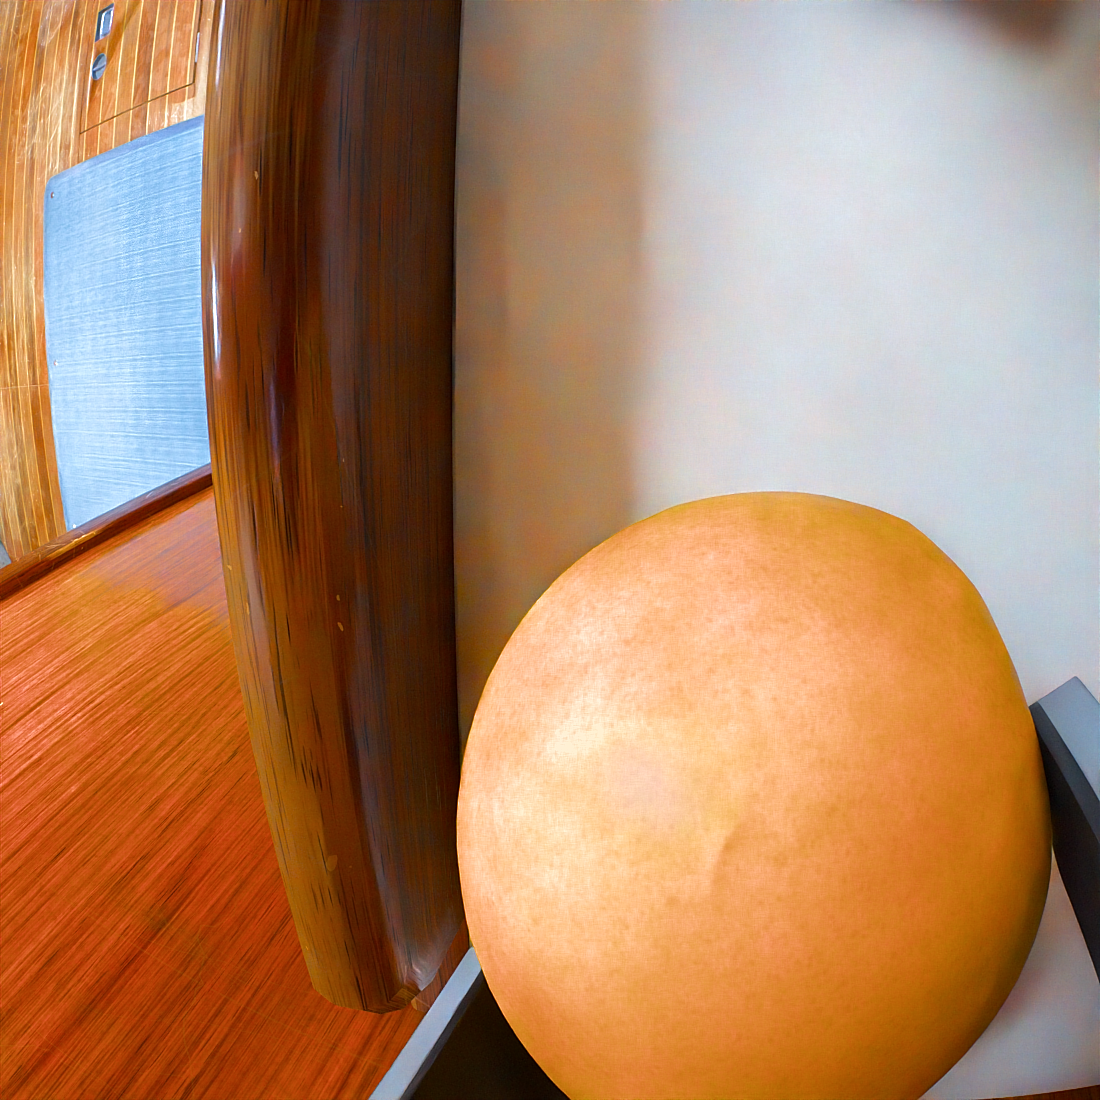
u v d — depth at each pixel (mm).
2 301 1364
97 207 1169
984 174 73
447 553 116
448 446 111
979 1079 123
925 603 51
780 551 56
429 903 125
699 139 85
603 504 107
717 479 100
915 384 87
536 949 51
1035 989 110
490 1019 72
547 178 93
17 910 169
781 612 51
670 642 53
